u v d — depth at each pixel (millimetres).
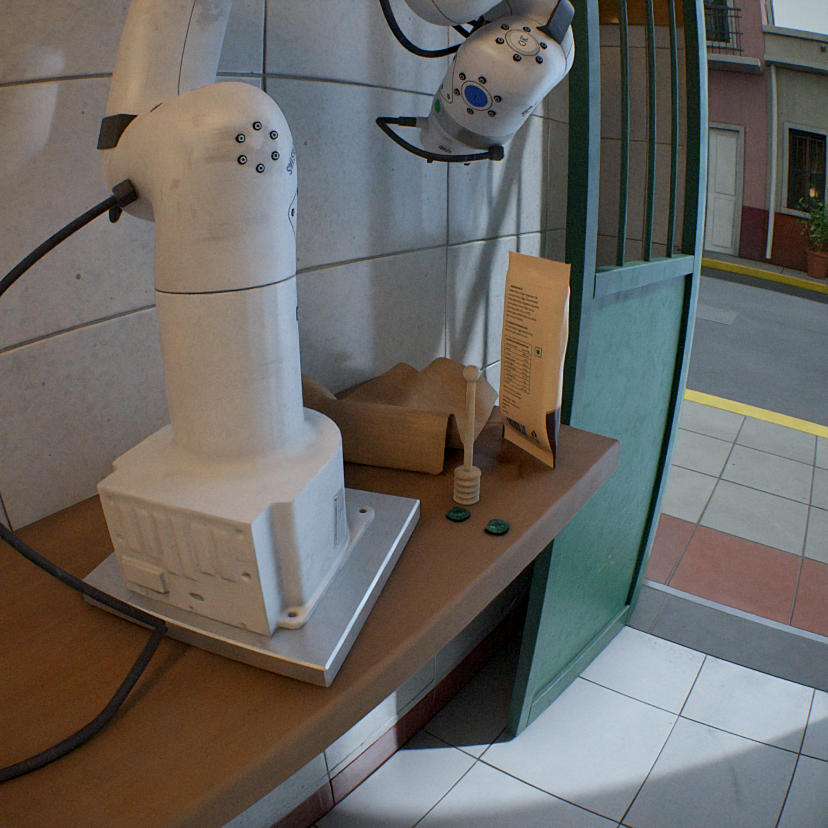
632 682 1205
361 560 369
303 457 335
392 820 899
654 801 887
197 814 211
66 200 383
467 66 394
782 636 1265
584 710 1142
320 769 856
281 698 280
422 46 649
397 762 1034
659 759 985
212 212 264
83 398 440
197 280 277
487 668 1284
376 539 391
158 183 265
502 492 481
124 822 192
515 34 379
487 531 427
